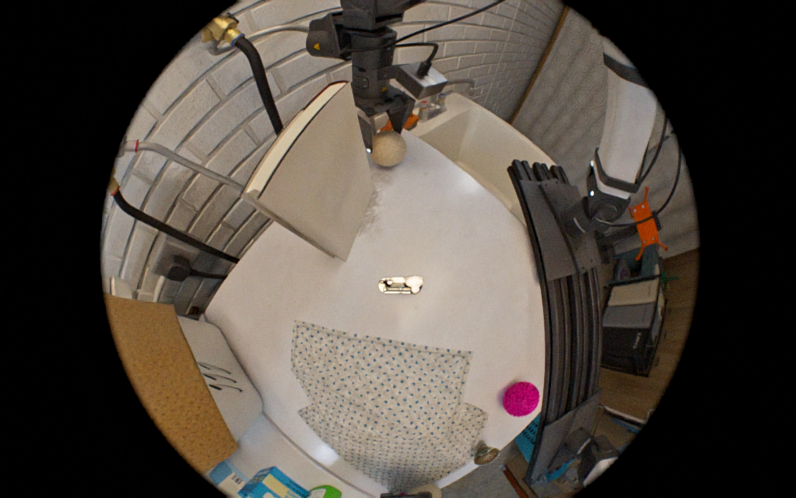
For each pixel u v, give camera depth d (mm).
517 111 1385
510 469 714
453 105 592
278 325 280
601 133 770
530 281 296
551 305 257
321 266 306
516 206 767
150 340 65
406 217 326
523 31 380
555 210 270
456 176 348
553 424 178
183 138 143
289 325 280
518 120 1417
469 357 264
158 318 97
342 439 222
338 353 267
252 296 291
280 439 213
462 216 326
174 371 78
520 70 764
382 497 109
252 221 457
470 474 811
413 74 137
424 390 237
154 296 197
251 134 278
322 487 165
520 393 202
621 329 727
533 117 1270
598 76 415
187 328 172
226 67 115
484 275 300
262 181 104
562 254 260
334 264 307
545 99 1008
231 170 294
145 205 127
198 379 104
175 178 174
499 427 225
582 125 868
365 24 89
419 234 318
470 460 190
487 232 319
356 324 283
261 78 127
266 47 138
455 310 287
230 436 85
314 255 310
